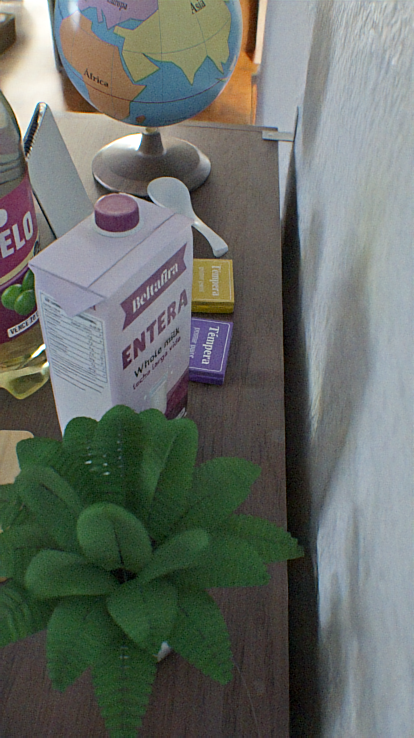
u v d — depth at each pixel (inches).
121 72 24.25
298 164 31.22
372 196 14.48
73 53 24.73
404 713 9.41
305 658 18.19
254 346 23.09
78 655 10.98
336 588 14.92
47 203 22.70
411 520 9.94
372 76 15.40
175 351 17.61
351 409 14.96
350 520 14.10
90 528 11.08
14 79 130.87
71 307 14.16
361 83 16.73
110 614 11.75
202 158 31.21
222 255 26.58
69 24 24.20
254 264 26.42
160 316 15.87
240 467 13.99
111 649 11.57
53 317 14.84
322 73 24.76
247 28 142.58
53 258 14.19
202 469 13.95
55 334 15.26
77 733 14.23
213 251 26.21
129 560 12.74
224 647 11.49
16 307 18.03
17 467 18.52
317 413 19.76
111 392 15.59
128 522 10.45
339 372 16.77
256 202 29.68
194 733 14.34
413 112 11.59
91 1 23.28
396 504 10.80
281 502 18.66
